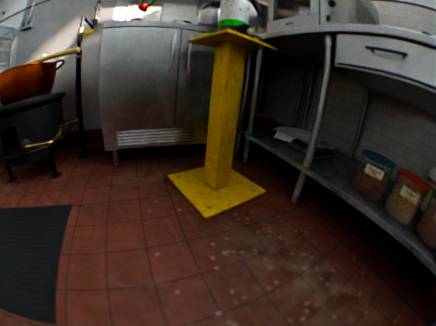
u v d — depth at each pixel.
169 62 0.885
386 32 0.281
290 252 0.591
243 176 1.098
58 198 0.682
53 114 0.758
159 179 0.994
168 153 1.342
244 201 0.870
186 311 0.370
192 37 0.814
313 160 0.895
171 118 1.034
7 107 0.438
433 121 0.446
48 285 0.290
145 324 0.309
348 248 0.579
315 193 0.994
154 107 0.965
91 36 1.052
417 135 0.580
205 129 1.211
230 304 0.402
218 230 0.688
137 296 0.385
